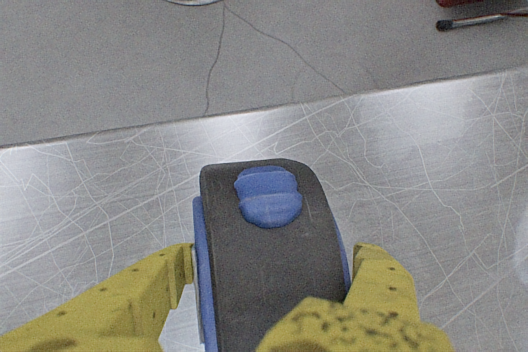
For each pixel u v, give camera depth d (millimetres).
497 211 171
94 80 1008
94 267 141
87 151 145
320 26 1135
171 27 1060
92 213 143
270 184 90
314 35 1129
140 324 75
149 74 1034
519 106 179
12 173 140
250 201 87
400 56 1168
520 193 174
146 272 85
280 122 159
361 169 163
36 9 1005
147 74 1033
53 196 141
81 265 140
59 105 986
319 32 1133
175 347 142
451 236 166
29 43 992
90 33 1021
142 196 146
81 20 1021
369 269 85
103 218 143
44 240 139
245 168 104
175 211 148
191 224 148
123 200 145
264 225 86
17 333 62
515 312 166
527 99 180
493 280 167
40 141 143
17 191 139
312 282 86
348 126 164
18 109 969
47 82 988
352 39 1148
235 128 156
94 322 64
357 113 165
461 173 170
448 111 173
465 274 165
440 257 164
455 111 173
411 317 66
